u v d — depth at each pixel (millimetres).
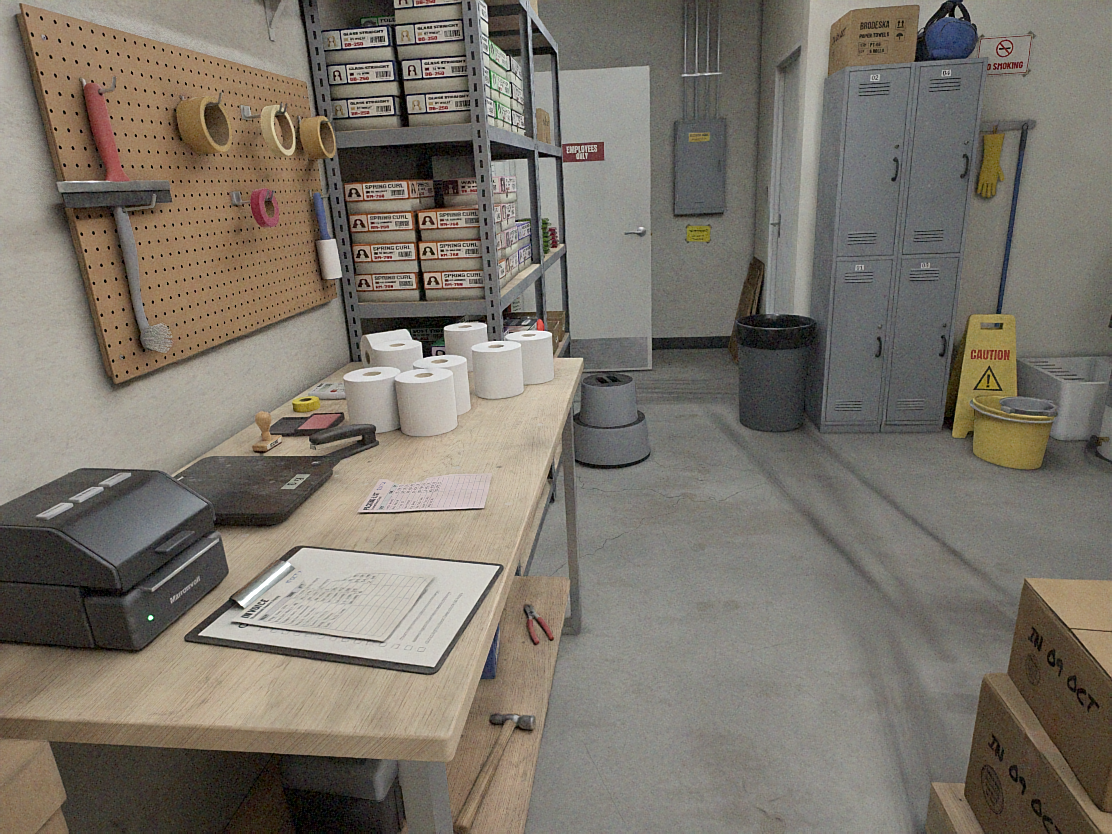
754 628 2252
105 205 1131
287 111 1762
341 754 684
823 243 3760
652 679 2048
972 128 3330
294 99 1797
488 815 1394
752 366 3861
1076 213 3772
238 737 693
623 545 2802
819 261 3851
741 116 5311
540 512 2889
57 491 873
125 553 796
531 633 1929
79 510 815
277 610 870
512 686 1748
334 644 801
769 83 4832
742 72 5219
